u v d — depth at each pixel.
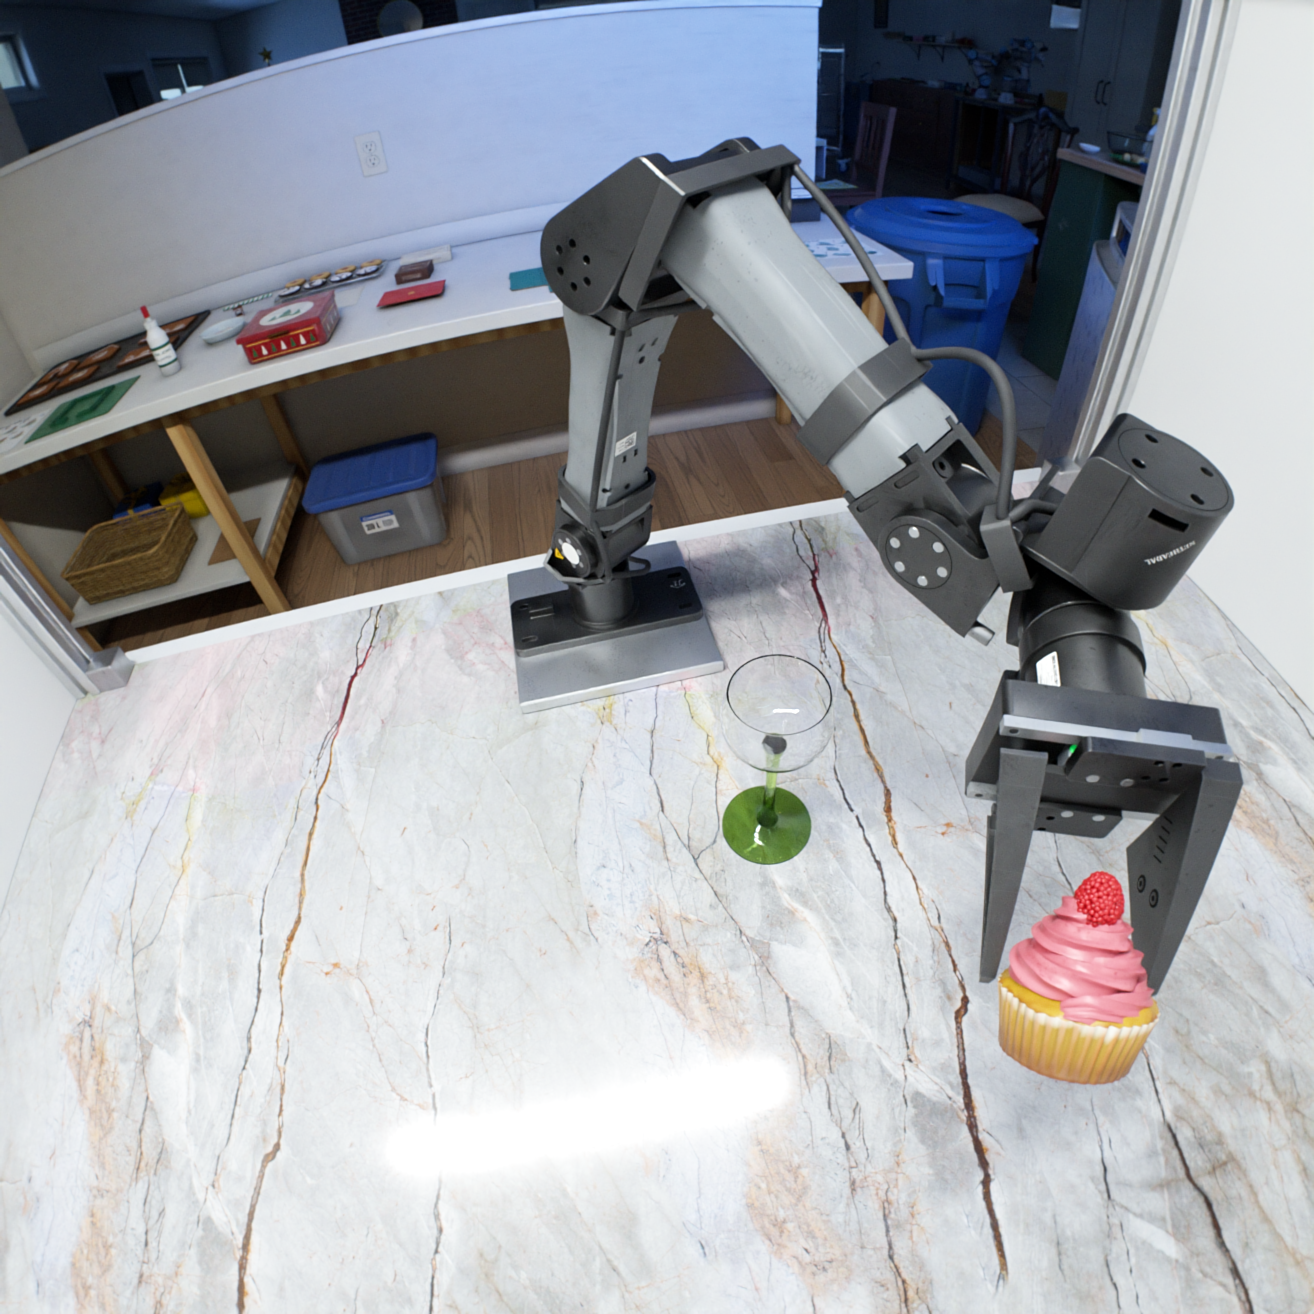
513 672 0.665
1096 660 0.270
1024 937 0.452
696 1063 0.414
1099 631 0.276
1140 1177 0.325
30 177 1.228
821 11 6.884
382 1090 0.404
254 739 0.624
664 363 2.164
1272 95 0.410
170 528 1.601
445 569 1.914
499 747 0.604
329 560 1.993
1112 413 0.744
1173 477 0.241
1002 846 0.246
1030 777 0.242
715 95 1.585
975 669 0.630
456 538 2.012
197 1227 0.328
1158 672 0.609
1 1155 0.338
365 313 1.372
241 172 1.430
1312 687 0.550
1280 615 0.578
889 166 6.222
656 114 1.597
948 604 0.333
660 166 0.286
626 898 0.501
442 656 0.686
